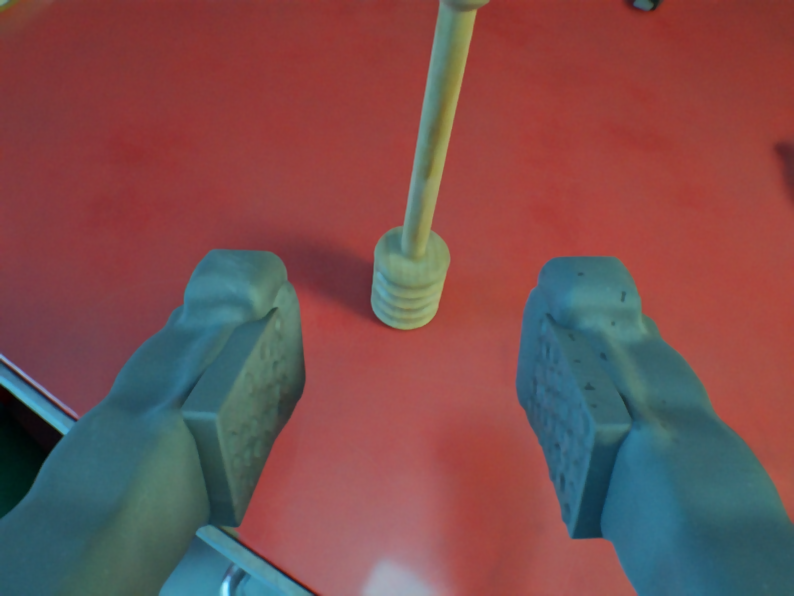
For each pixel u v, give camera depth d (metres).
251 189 0.203
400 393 0.168
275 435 0.104
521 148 0.225
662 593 0.066
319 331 0.176
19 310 0.171
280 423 0.107
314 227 0.196
